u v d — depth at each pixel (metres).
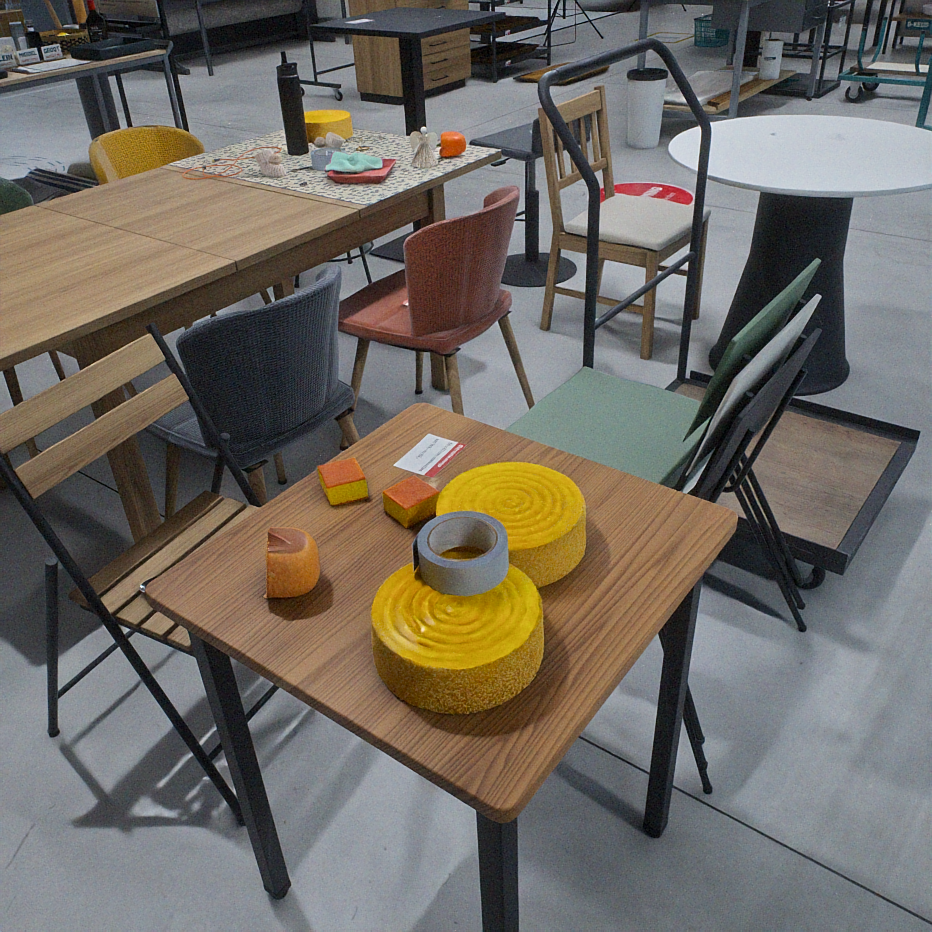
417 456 1.430
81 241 2.354
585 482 1.353
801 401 2.619
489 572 1.045
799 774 1.779
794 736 1.857
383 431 1.499
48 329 1.889
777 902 1.564
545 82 1.969
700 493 1.544
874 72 6.426
